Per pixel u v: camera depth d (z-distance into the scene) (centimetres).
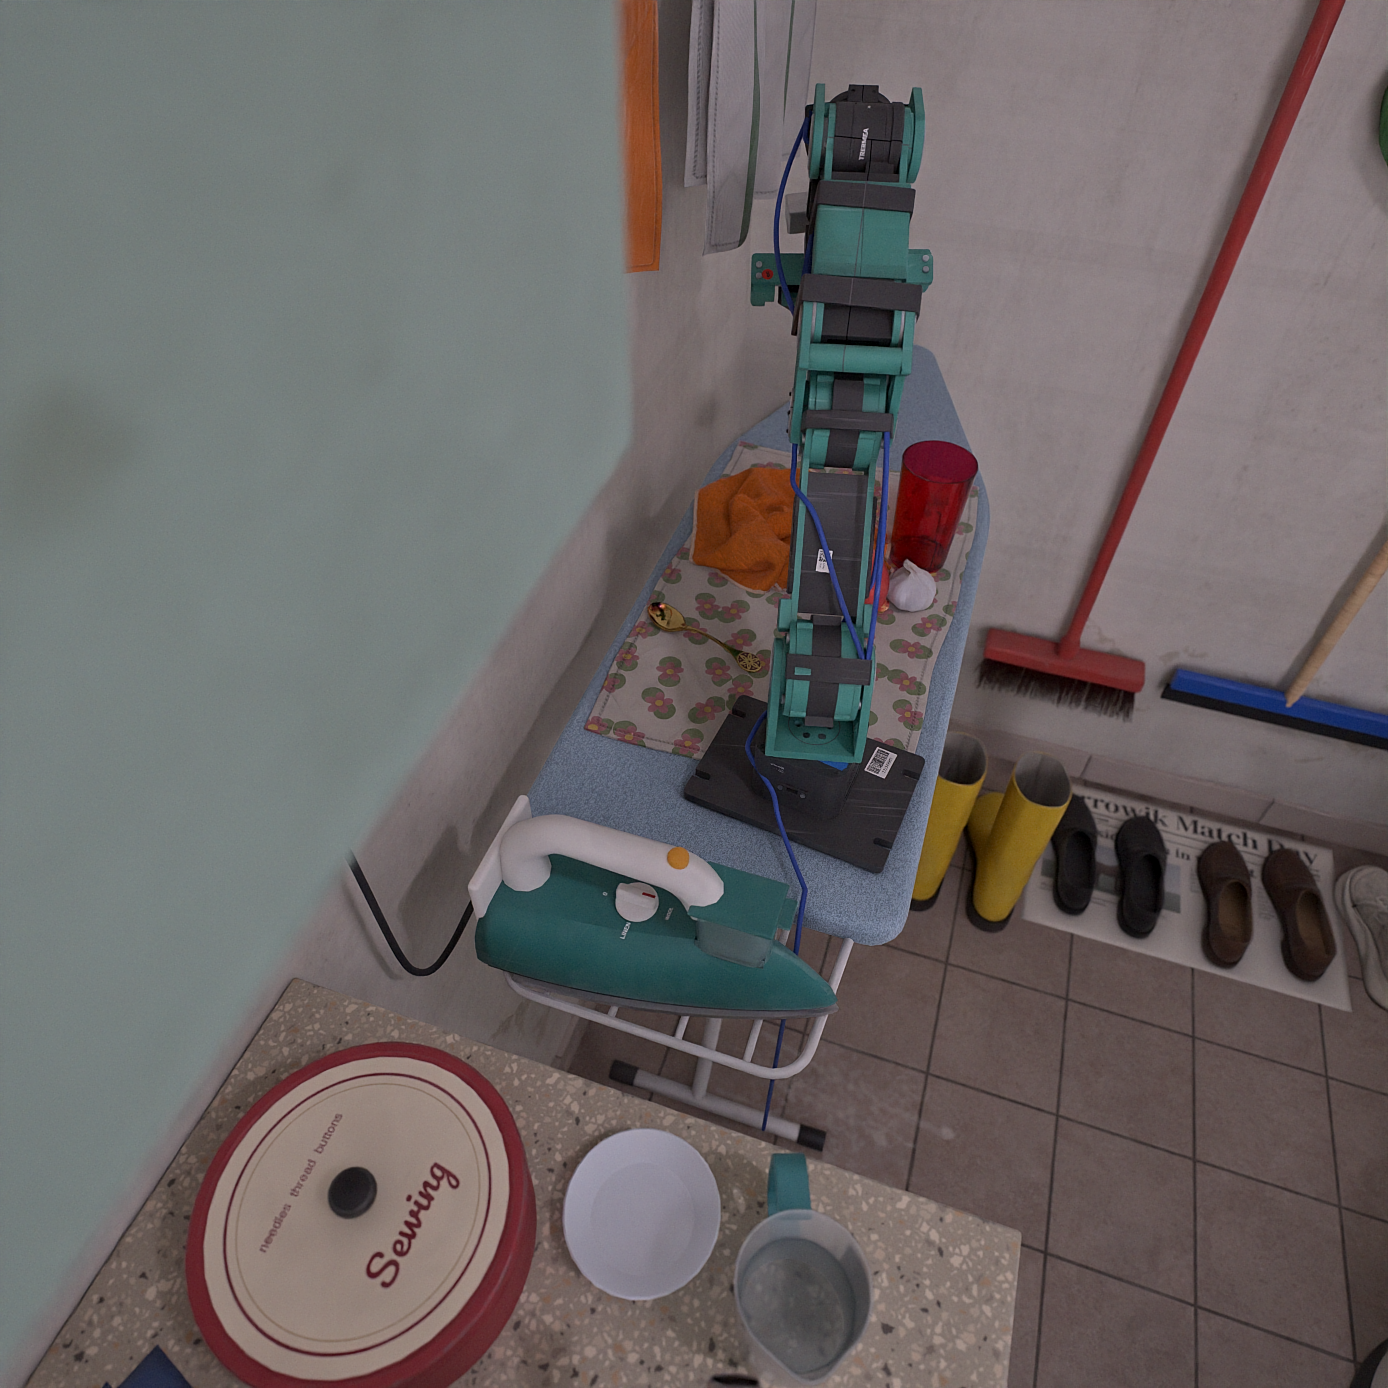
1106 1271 138.1
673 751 89.6
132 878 12.3
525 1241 57.1
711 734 91.0
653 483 128.0
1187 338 129.9
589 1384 55.8
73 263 9.5
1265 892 179.8
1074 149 123.3
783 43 95.5
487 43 15.3
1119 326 136.2
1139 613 167.4
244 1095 66.5
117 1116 13.2
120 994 12.7
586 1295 58.8
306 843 16.0
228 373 11.8
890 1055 158.6
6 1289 12.0
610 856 68.0
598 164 20.2
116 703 11.4
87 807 11.4
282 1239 54.4
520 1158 57.3
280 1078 67.3
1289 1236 141.3
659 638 99.6
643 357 112.7
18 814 10.5
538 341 19.6
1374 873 175.7
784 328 152.3
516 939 73.0
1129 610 167.6
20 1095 11.5
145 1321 57.7
